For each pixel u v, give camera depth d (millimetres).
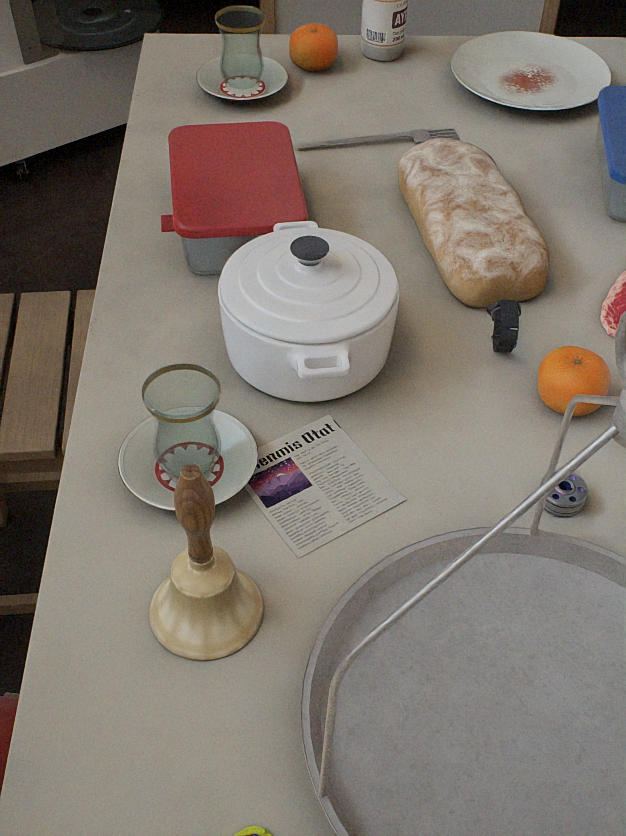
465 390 908
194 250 1038
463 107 1246
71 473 830
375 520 805
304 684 683
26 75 2253
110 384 902
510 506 818
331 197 1108
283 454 849
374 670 710
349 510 810
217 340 945
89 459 841
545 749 673
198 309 975
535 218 1090
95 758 665
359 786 653
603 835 635
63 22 2345
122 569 767
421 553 765
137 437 838
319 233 915
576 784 657
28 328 1367
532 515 812
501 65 1311
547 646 727
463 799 649
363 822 637
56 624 733
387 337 877
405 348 944
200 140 1060
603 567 766
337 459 847
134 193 1104
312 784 656
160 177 1126
